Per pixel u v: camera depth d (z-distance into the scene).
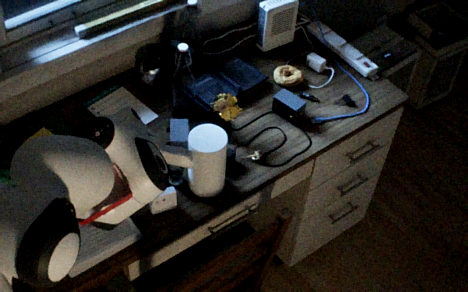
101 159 0.919
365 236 2.531
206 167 1.588
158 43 2.029
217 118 1.887
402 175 2.752
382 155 2.173
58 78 1.858
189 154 1.301
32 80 1.778
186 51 1.702
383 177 2.740
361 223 2.574
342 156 1.962
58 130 1.811
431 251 2.494
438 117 3.005
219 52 2.078
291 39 2.108
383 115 1.943
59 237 0.756
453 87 3.156
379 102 1.967
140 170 1.126
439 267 2.444
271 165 1.773
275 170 1.766
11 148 1.773
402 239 2.528
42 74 1.788
